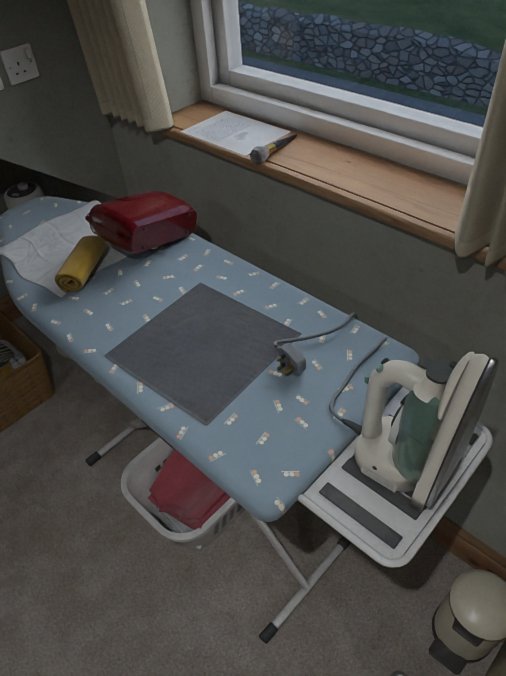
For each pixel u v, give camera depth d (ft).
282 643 4.694
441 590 4.934
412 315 3.830
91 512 5.723
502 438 3.878
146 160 5.175
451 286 3.432
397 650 4.593
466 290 3.364
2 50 4.177
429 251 3.399
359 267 3.937
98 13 3.910
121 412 6.687
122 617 4.927
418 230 3.266
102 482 5.982
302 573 5.134
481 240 2.936
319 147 4.084
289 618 4.844
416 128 3.700
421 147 3.645
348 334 3.307
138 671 4.589
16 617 4.965
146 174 5.324
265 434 2.810
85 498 5.848
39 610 5.004
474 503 4.565
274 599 4.974
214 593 5.044
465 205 2.791
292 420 2.864
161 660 4.645
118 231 3.676
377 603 4.890
